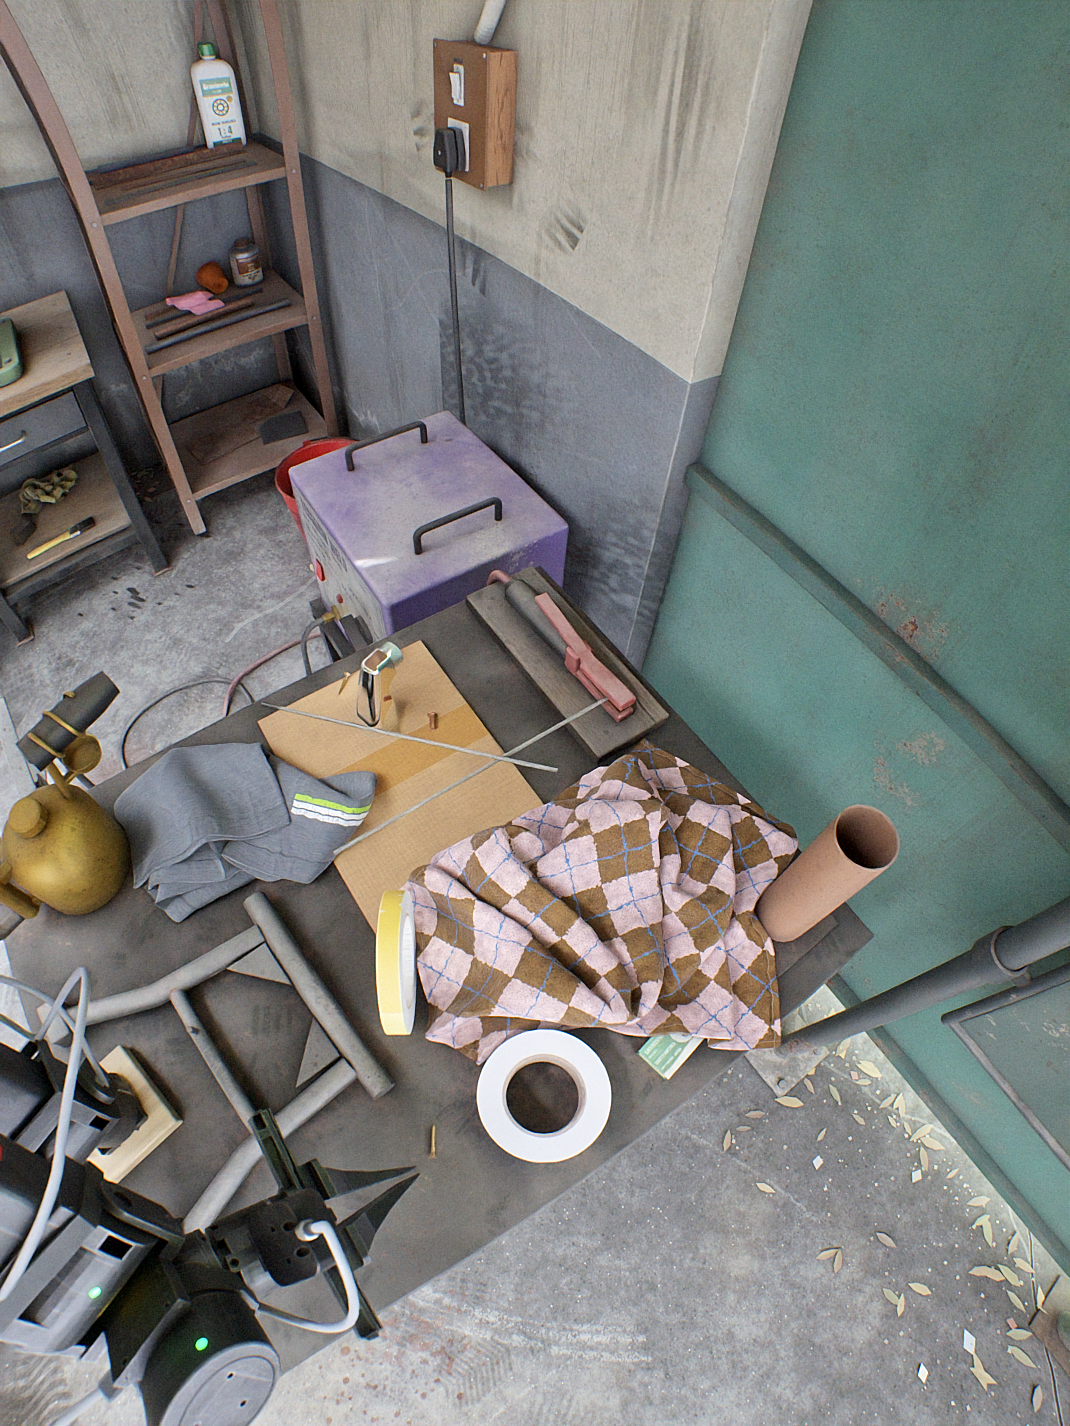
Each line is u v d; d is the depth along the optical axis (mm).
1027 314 497
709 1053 605
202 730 750
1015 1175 1025
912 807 916
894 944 1079
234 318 1604
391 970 518
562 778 751
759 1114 1211
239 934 614
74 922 616
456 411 1383
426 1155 540
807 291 675
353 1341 943
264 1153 417
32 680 1619
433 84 886
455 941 620
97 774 1494
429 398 1459
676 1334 984
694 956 625
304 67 1167
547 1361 951
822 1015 1325
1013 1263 1046
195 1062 561
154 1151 512
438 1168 535
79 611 1753
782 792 1165
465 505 1093
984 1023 751
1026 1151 975
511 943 582
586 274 868
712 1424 904
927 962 1024
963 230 502
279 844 665
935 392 616
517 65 736
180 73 1319
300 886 664
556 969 568
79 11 1170
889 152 512
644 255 768
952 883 907
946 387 603
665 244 732
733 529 969
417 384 1476
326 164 1309
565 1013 560
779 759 1131
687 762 773
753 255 704
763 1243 1078
